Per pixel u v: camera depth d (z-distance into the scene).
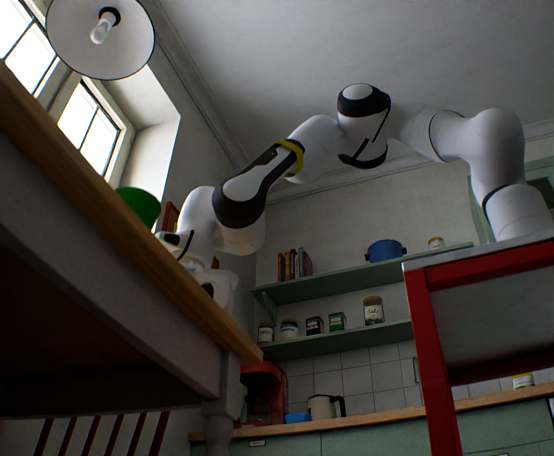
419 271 0.640
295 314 2.771
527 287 0.685
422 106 1.059
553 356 0.856
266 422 1.863
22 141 0.468
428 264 0.641
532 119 2.864
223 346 0.823
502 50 2.500
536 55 2.509
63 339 0.819
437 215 2.835
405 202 2.981
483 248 0.624
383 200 3.054
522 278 0.666
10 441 1.076
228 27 2.436
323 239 3.034
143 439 1.589
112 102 2.355
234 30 2.450
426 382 0.545
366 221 3.000
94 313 0.562
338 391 2.385
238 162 3.140
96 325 0.773
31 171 0.489
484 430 1.514
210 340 0.799
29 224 0.471
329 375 2.457
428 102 2.796
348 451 1.639
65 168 0.499
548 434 1.426
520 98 2.745
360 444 1.640
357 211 3.075
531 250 0.596
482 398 1.555
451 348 0.840
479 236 2.572
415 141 1.056
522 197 0.825
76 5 1.208
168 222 2.115
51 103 1.928
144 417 0.912
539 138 2.887
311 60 2.593
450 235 2.718
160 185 2.192
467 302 0.715
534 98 2.739
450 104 2.802
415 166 3.113
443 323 0.766
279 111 2.865
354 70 2.639
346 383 2.397
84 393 0.897
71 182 0.516
